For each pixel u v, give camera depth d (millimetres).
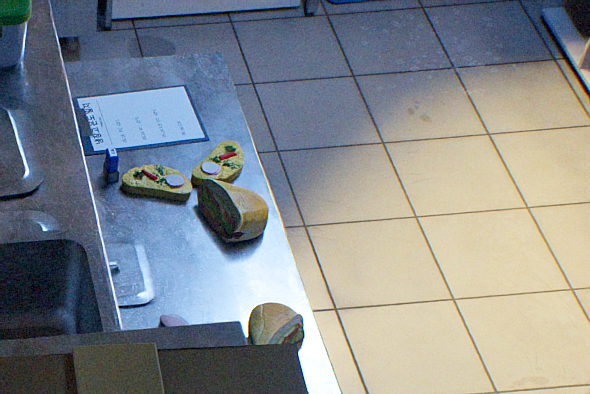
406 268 3576
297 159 3854
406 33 4255
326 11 4325
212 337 987
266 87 4066
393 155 3874
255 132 3928
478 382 3323
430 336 3419
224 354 769
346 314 3461
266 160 3848
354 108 4009
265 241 2400
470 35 4252
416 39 4235
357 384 3308
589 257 3618
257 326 2187
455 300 3503
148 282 2319
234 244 2393
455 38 4241
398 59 4168
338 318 3451
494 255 3615
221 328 993
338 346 3388
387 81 4096
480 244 3642
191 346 981
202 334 989
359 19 4299
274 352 771
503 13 4330
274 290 2321
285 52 4181
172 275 2339
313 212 3710
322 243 3631
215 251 2380
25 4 1712
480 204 3745
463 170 3837
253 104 4012
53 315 1351
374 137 3924
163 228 2416
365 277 3550
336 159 3857
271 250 2385
